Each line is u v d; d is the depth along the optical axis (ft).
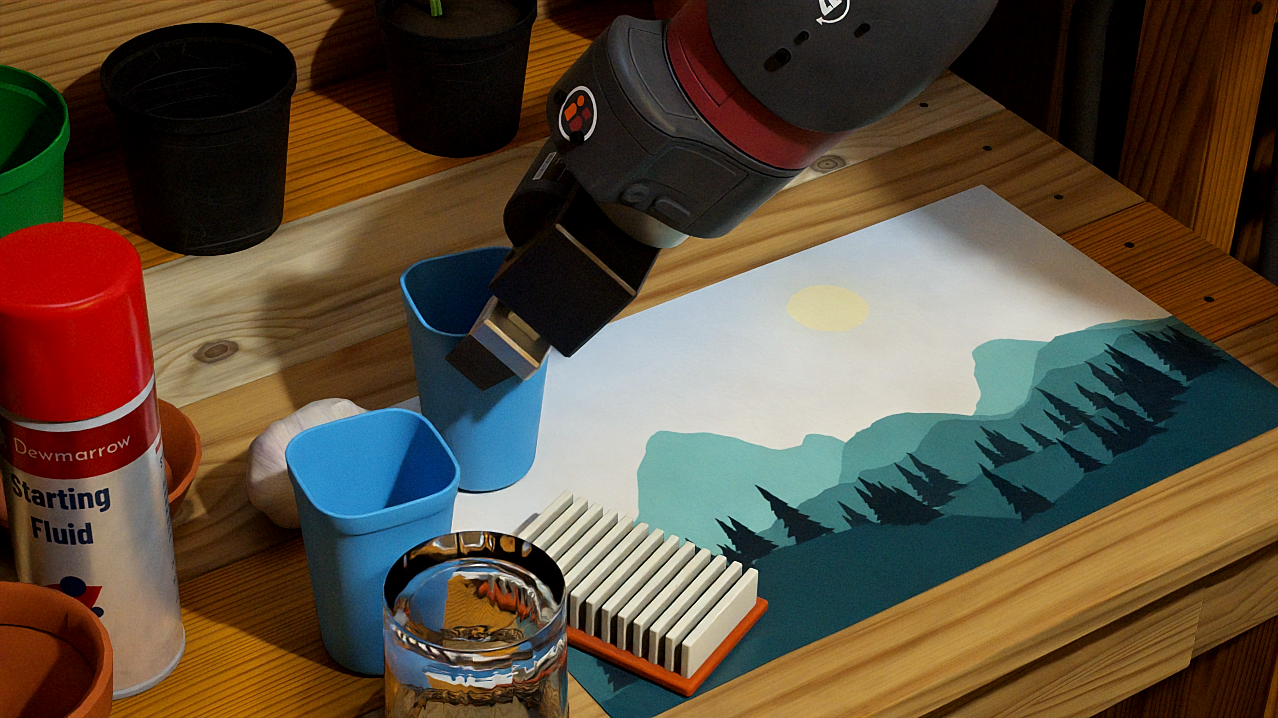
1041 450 4.012
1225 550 3.867
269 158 4.335
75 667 3.235
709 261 4.421
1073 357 4.214
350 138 4.719
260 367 4.144
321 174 4.617
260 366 4.147
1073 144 5.700
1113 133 6.972
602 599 3.595
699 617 3.575
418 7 4.649
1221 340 4.269
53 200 4.087
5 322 3.154
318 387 4.105
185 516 3.839
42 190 4.037
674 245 3.572
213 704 3.519
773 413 4.073
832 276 4.388
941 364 4.190
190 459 3.836
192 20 4.629
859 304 4.322
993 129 4.798
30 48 4.465
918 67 3.254
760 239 4.480
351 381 4.120
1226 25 4.540
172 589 3.513
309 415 3.780
